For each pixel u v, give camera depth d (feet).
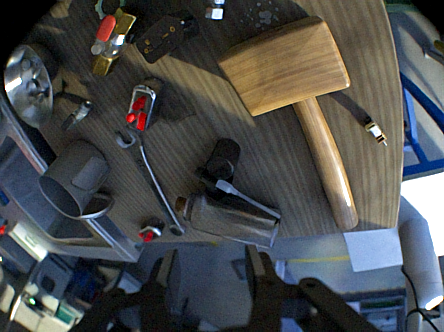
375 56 0.542
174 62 0.728
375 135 0.717
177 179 1.177
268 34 0.506
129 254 1.920
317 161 0.803
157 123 0.948
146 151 1.081
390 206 0.965
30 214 2.136
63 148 1.196
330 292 0.334
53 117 1.018
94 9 0.558
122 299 0.332
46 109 0.931
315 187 1.010
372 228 1.100
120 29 0.556
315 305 0.319
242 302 10.290
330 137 0.730
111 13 0.579
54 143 1.179
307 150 0.886
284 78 0.561
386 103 0.645
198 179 1.144
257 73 0.567
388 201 0.948
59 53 0.711
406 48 2.169
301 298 0.352
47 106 0.914
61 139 1.140
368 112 0.695
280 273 6.516
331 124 0.777
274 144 0.905
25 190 2.077
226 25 0.597
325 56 0.483
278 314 0.281
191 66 0.731
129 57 0.727
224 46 0.656
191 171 1.115
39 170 1.318
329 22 0.511
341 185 0.851
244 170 1.038
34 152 1.191
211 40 0.646
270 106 0.638
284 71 0.546
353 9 0.451
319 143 0.739
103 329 0.278
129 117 0.823
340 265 6.443
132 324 0.347
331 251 6.042
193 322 16.131
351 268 6.443
